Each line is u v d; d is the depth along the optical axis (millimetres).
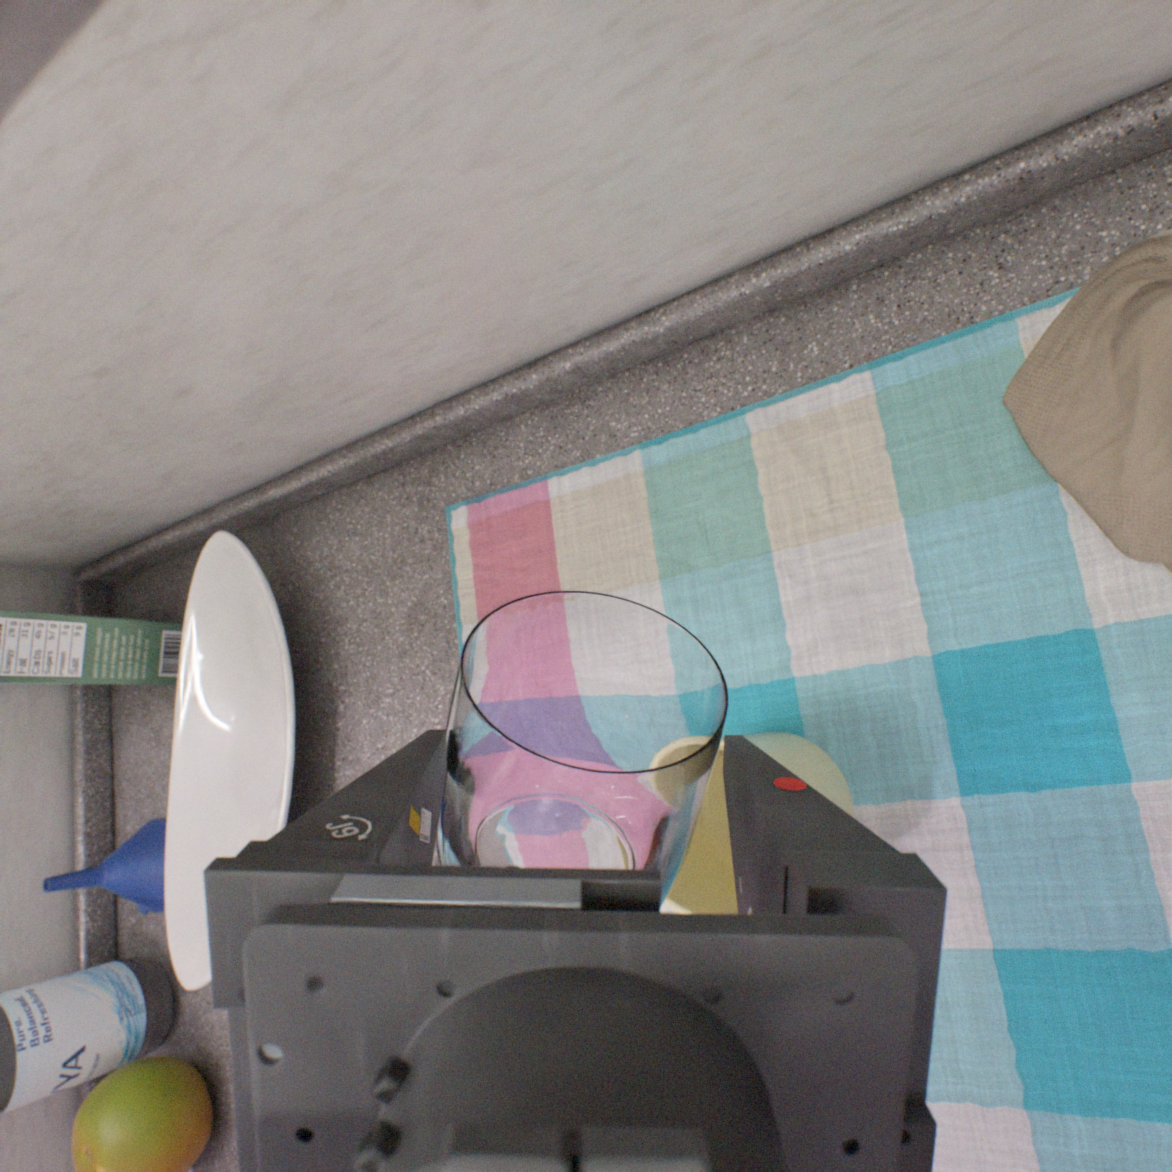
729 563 463
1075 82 338
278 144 316
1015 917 370
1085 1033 351
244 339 448
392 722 596
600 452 519
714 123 336
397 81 295
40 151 304
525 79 302
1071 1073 352
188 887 636
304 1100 124
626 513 503
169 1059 654
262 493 652
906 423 417
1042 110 352
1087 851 357
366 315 441
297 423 559
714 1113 98
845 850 160
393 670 600
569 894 130
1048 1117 355
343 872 135
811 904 140
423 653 585
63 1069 616
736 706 452
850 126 348
